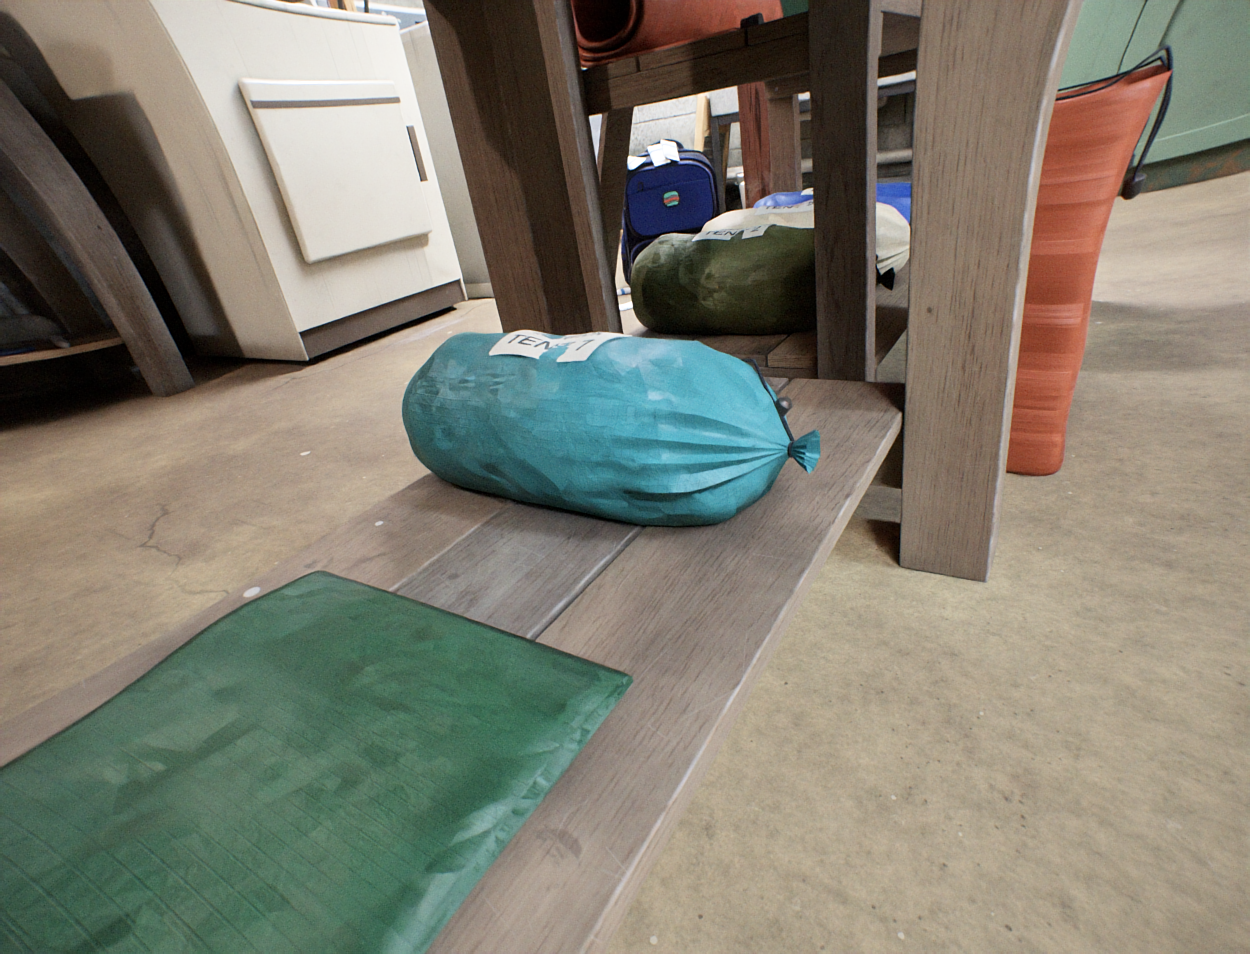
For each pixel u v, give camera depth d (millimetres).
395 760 322
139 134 1854
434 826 289
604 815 296
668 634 397
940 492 640
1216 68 2155
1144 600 608
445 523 568
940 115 504
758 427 450
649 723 339
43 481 1387
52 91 1954
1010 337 547
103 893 302
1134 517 718
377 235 2052
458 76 716
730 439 444
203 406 1755
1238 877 422
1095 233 681
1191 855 429
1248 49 2129
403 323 2223
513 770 306
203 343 2241
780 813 474
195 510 1133
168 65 1650
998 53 473
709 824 475
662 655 381
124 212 2253
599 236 967
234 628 446
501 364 531
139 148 1887
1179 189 2242
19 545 1111
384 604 454
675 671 369
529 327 827
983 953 388
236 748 353
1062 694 528
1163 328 1193
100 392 2094
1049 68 464
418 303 2263
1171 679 532
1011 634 593
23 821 350
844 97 710
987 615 619
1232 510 710
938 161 518
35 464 1498
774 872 437
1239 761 477
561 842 287
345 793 313
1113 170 656
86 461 1472
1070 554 678
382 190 2047
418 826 291
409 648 401
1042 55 463
